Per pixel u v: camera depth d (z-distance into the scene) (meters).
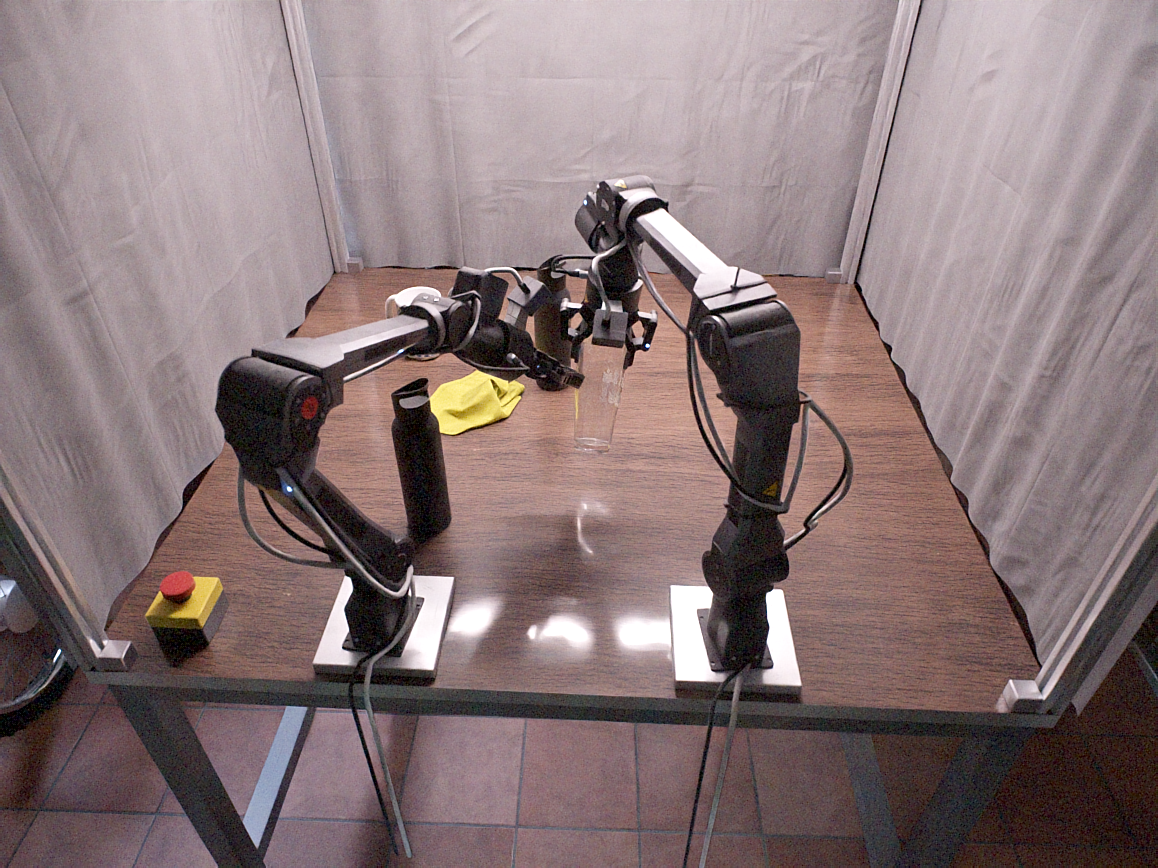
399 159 1.715
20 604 1.712
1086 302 0.928
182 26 1.201
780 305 0.803
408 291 1.537
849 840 1.620
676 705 0.965
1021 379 1.080
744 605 0.931
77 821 1.655
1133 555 0.774
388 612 0.960
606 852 1.603
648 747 1.784
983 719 0.949
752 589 0.920
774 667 0.968
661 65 1.578
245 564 1.129
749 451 0.811
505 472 1.286
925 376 1.412
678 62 1.566
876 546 1.153
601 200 0.972
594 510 1.215
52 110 0.921
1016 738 0.986
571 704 0.976
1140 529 0.775
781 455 0.822
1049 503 0.995
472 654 1.007
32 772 1.741
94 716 1.849
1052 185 1.014
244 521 0.793
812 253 1.798
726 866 1.581
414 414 1.049
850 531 1.178
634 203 0.922
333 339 0.787
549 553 1.144
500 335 1.031
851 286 1.791
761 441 0.798
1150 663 1.670
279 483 0.736
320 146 1.672
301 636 1.030
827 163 1.672
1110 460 0.879
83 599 0.943
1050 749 1.776
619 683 0.972
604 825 1.646
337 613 1.036
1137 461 0.838
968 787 1.061
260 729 1.822
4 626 1.726
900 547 1.152
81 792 1.705
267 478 0.740
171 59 1.165
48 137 0.916
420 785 1.715
